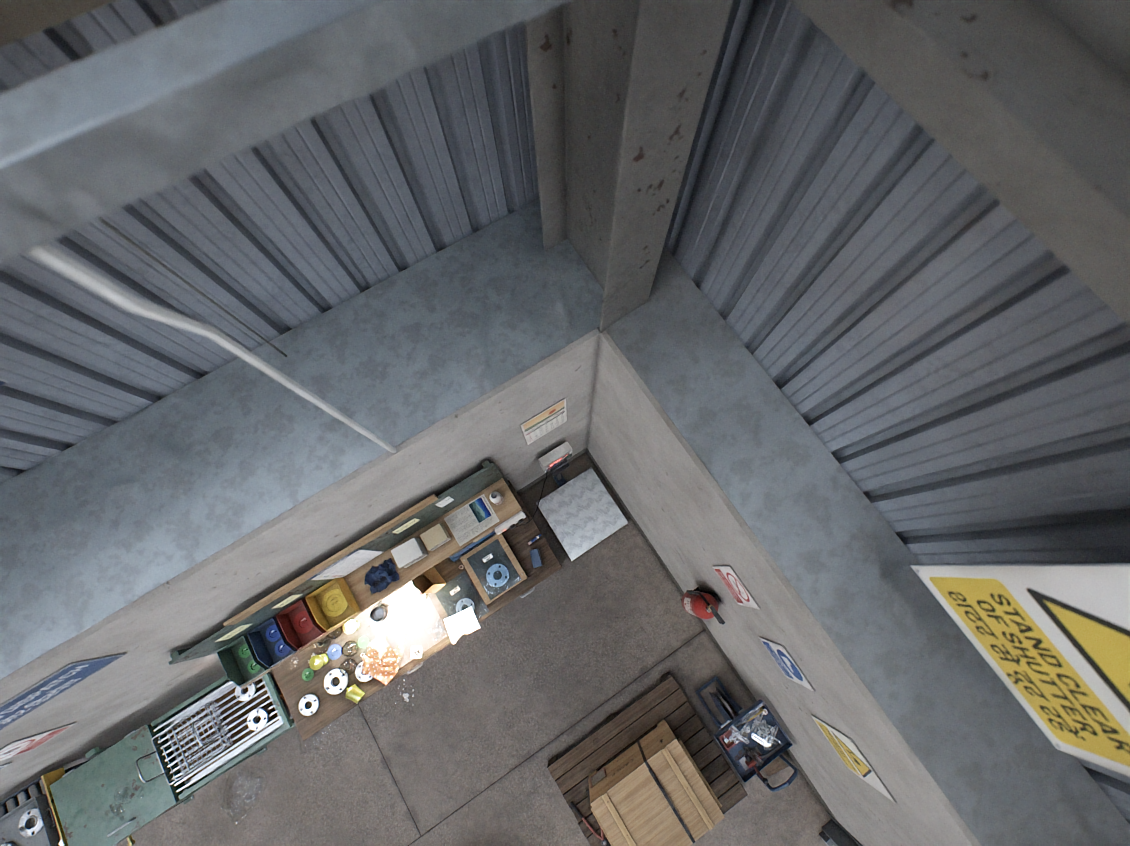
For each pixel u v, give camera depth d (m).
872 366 1.580
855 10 0.865
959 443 1.447
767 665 2.908
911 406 1.530
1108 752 1.261
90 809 3.035
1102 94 0.768
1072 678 1.231
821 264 1.572
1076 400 1.105
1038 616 1.218
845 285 1.498
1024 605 1.238
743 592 2.469
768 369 2.106
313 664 3.168
